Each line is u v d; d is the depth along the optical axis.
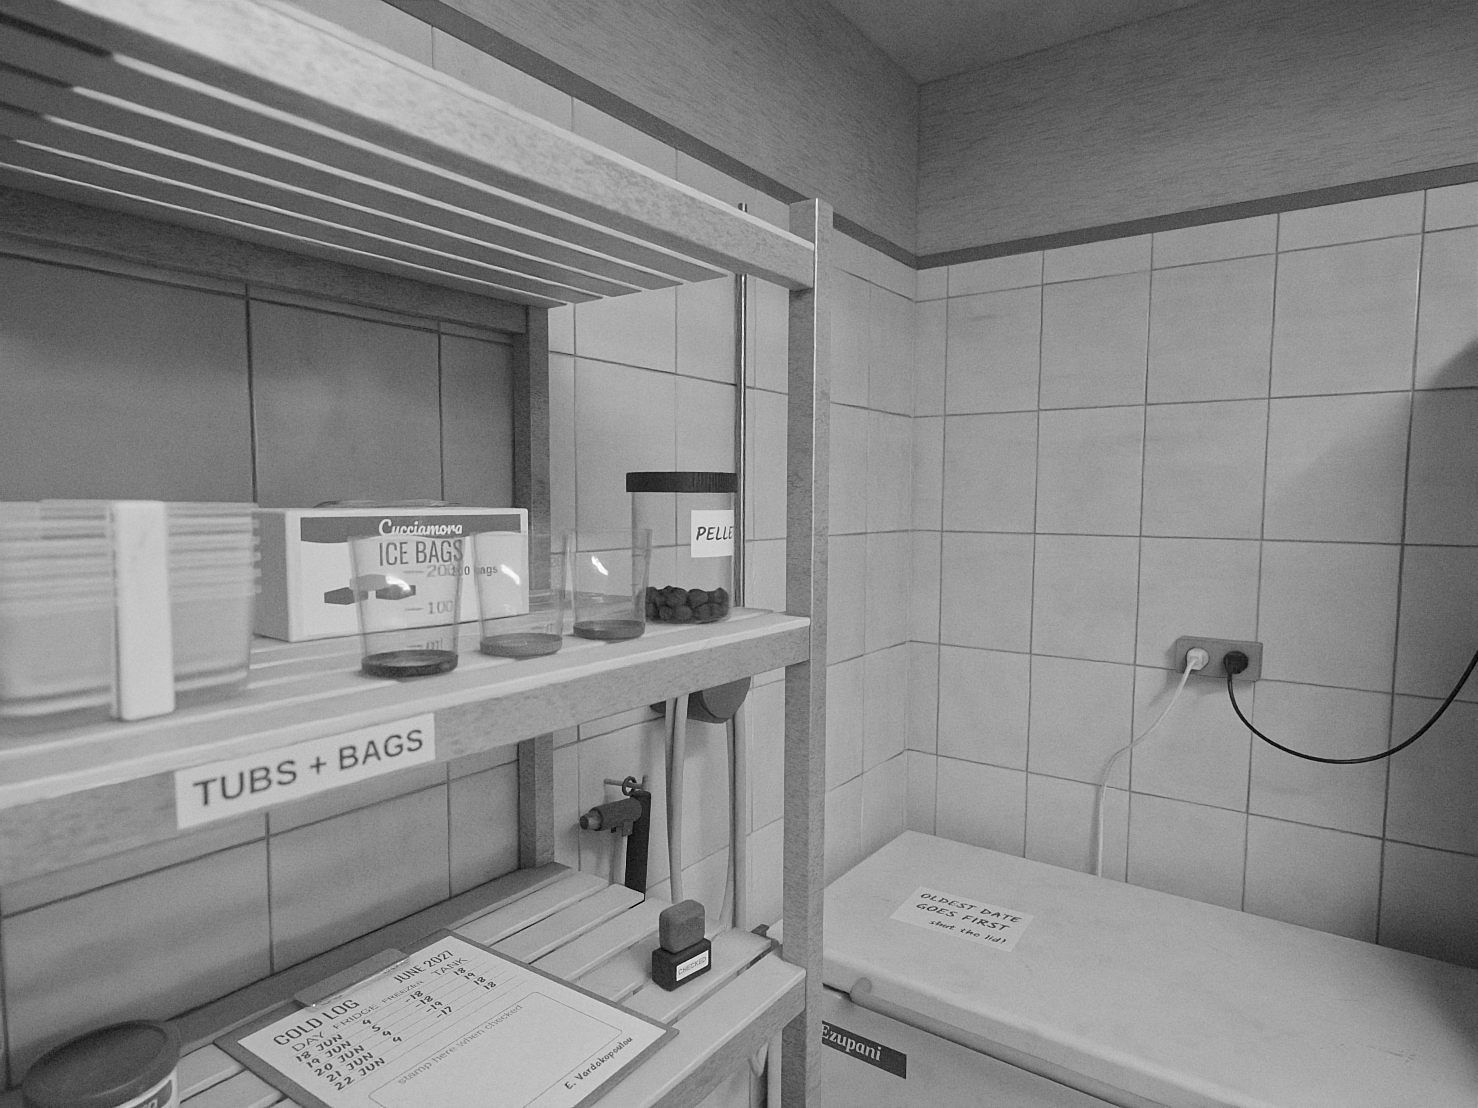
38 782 0.343
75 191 0.639
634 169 0.595
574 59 1.109
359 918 0.917
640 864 1.183
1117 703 1.739
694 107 1.304
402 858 0.956
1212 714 1.640
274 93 0.411
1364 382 1.476
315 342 0.849
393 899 0.949
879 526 1.844
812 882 0.837
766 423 1.484
